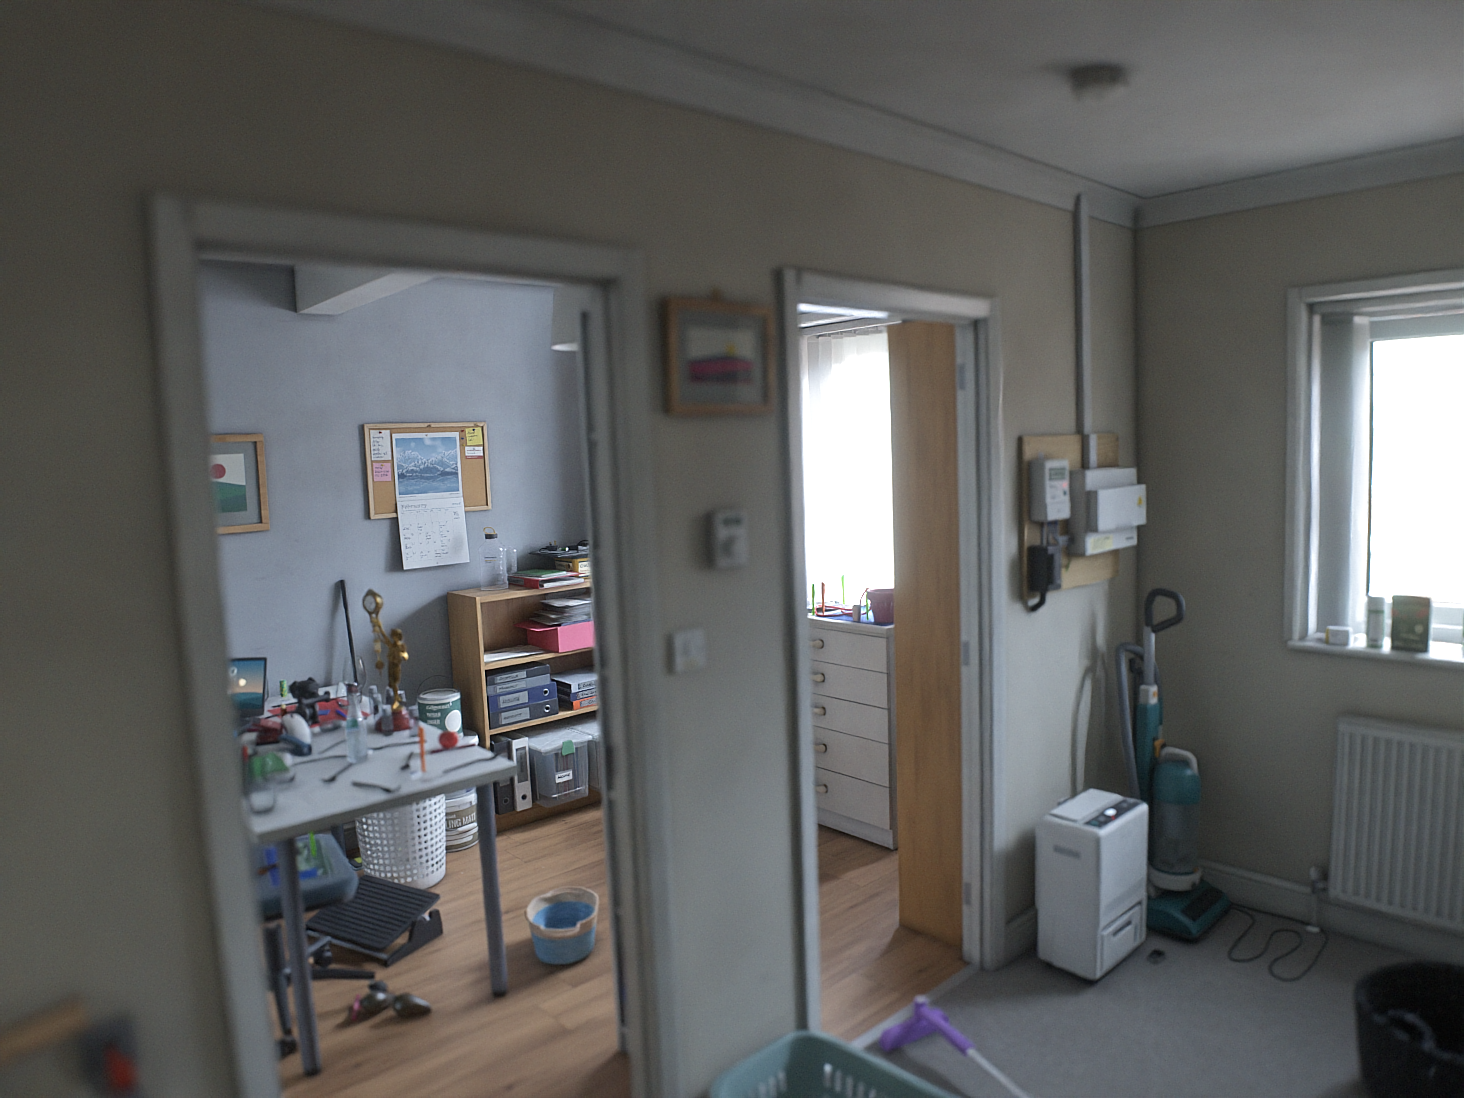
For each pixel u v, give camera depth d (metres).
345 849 3.979
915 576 3.112
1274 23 1.831
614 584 2.000
